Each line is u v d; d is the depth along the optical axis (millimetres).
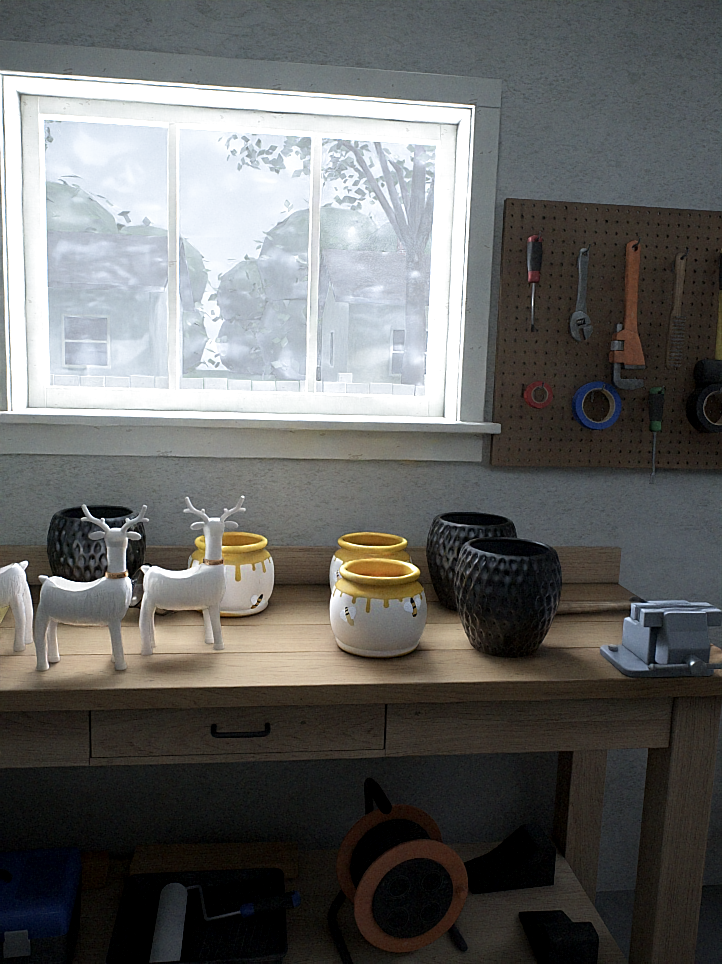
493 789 2105
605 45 1858
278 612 1718
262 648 1505
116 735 1369
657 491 2038
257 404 1999
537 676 1415
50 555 1670
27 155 1849
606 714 1480
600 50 1858
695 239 1927
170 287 1937
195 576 1457
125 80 1728
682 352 1965
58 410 1875
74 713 1355
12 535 1855
